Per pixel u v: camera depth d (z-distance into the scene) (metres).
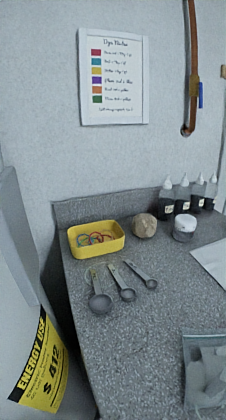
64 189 0.524
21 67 0.334
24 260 0.203
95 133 0.481
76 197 0.549
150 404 0.162
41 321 0.250
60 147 0.466
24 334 0.190
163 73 0.454
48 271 0.636
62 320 0.798
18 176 0.458
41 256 0.597
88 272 0.390
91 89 0.409
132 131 0.513
